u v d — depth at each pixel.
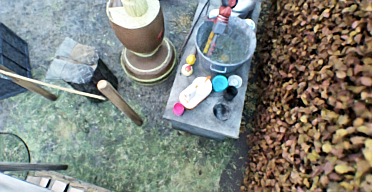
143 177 1.662
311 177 0.825
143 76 1.831
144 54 1.715
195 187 1.624
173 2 2.341
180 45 2.122
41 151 1.762
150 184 1.642
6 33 1.896
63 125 1.842
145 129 1.807
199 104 1.337
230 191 1.605
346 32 0.802
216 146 1.736
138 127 1.816
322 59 0.920
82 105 1.908
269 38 2.016
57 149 1.765
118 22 1.318
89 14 2.311
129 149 1.748
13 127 1.848
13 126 1.852
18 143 1.766
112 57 2.092
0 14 2.348
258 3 1.637
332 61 0.806
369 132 0.574
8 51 1.830
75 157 1.736
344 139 0.638
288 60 1.260
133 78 1.891
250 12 1.506
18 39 2.053
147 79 1.856
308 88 0.909
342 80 0.713
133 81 1.985
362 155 0.577
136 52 1.576
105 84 0.987
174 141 1.762
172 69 1.952
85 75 1.463
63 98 1.939
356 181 0.569
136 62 1.816
